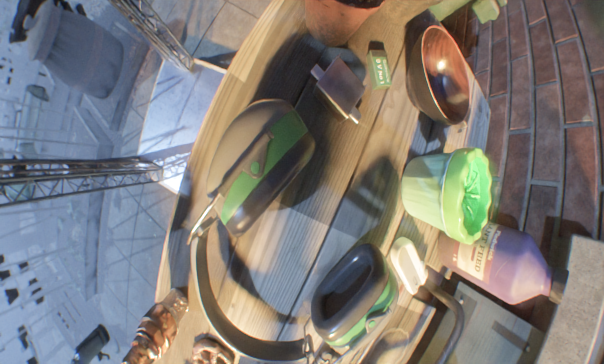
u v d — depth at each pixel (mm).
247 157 117
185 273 193
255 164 118
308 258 232
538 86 197
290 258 226
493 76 348
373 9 141
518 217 209
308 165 226
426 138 267
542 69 183
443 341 250
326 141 229
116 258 750
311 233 231
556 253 115
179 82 706
